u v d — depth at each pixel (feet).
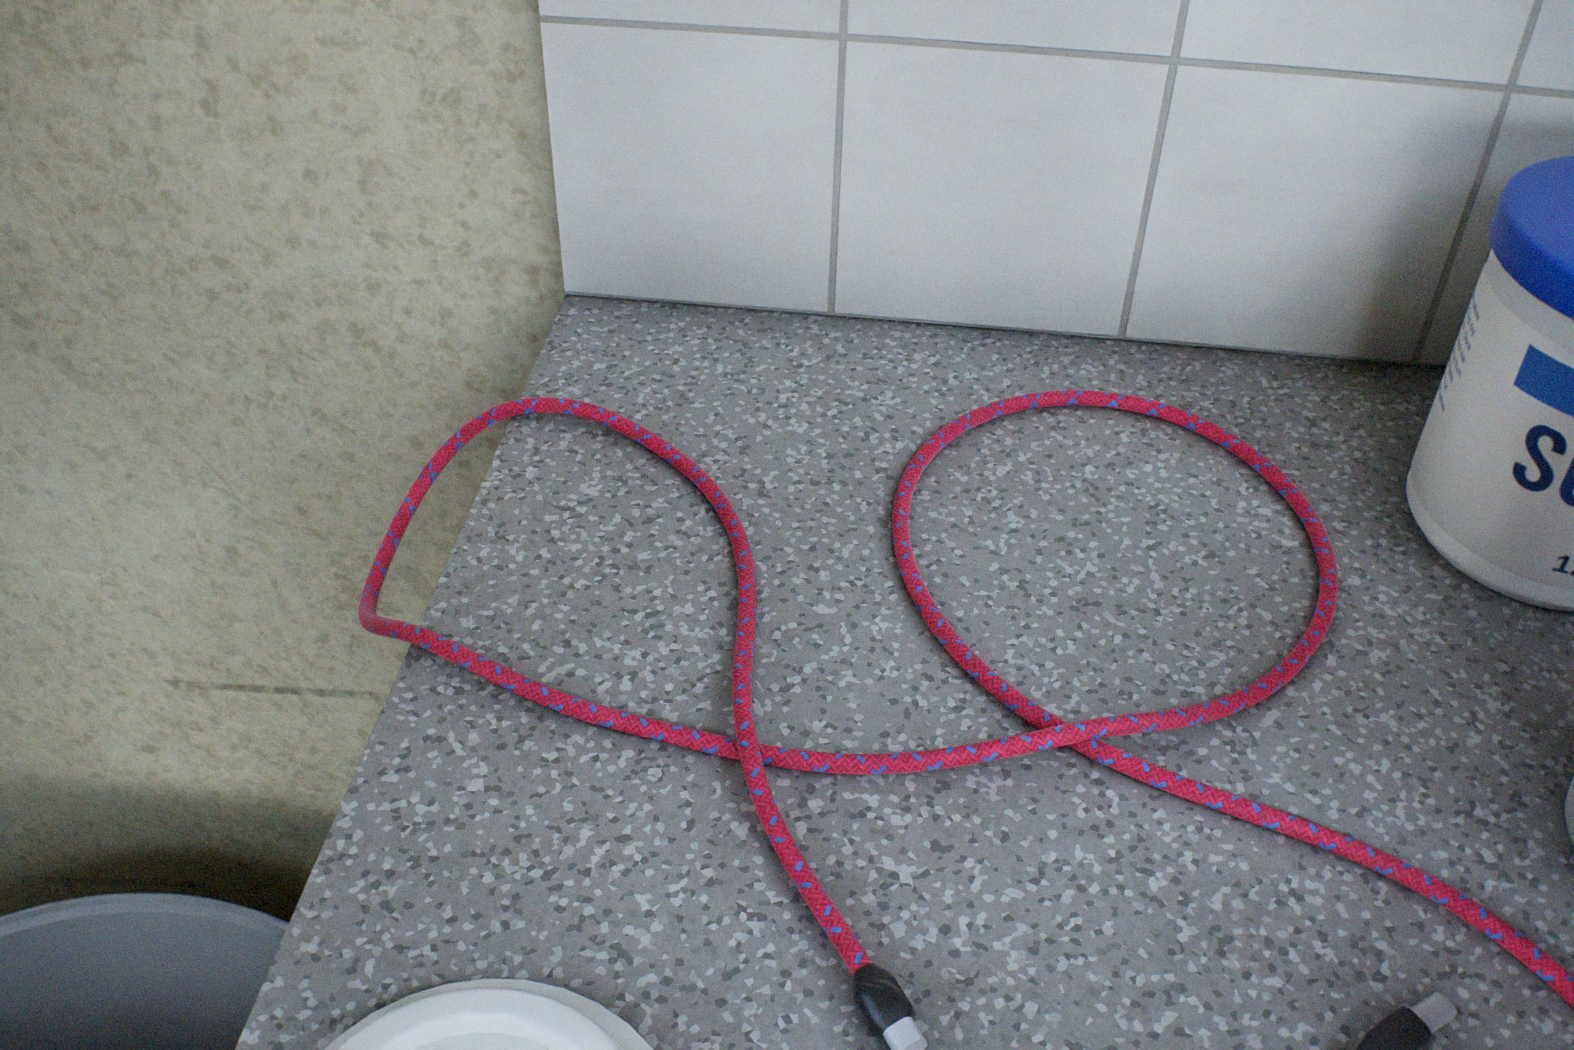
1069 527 1.495
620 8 1.561
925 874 1.168
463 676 1.324
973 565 1.449
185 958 2.487
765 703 1.305
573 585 1.418
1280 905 1.148
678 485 1.536
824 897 1.123
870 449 1.588
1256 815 1.198
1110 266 1.693
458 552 1.451
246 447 2.079
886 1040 1.036
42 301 1.950
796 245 1.727
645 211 1.722
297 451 2.072
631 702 1.304
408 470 2.070
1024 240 1.685
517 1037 1.003
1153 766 1.233
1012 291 1.731
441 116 1.697
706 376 1.688
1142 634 1.378
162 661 2.421
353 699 2.421
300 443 2.061
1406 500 1.537
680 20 1.562
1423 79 1.500
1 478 2.185
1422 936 1.127
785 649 1.357
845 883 1.160
